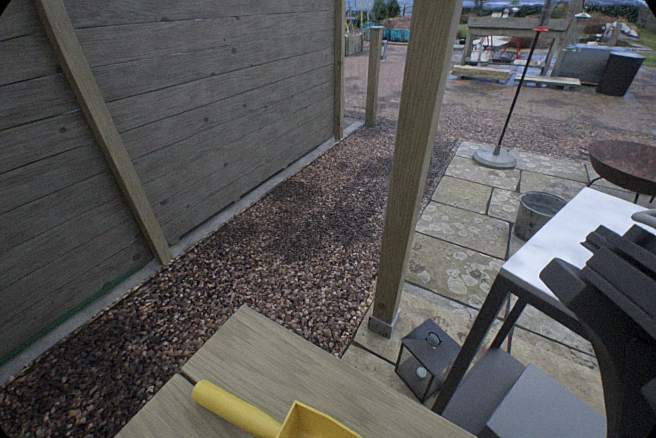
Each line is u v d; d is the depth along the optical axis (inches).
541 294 17.53
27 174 43.54
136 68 52.04
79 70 43.08
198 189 71.79
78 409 43.00
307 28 88.73
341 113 117.86
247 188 87.10
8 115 39.78
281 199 87.72
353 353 49.57
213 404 12.14
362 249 70.29
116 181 54.84
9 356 48.79
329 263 66.43
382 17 724.07
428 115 28.92
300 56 89.86
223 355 14.80
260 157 87.98
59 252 50.20
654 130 131.17
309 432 11.86
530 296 18.19
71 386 45.57
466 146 117.55
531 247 20.37
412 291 59.91
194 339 51.82
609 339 4.08
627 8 660.63
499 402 35.45
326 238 73.25
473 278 62.42
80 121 47.30
